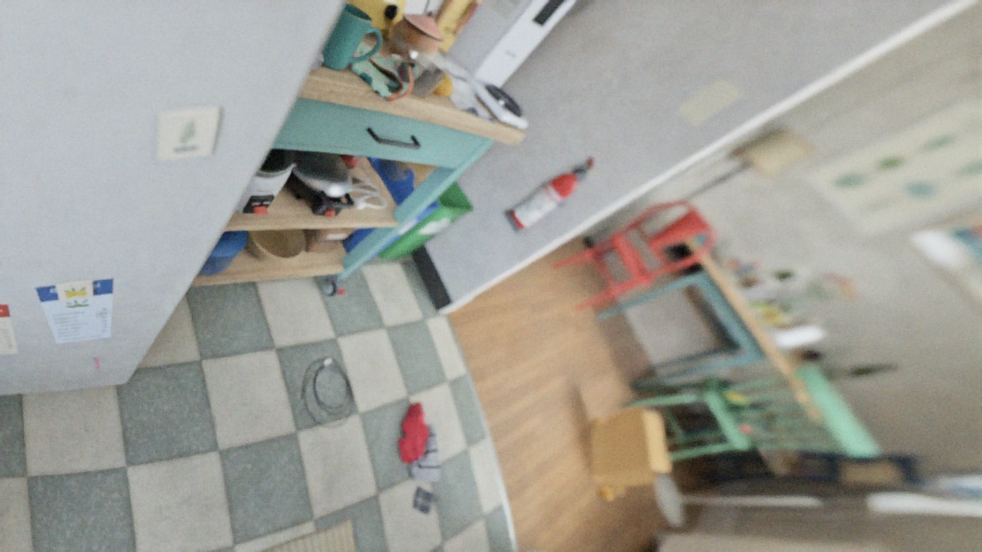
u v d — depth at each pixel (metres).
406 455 0.955
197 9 0.156
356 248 1.071
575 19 0.463
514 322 1.228
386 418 1.050
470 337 1.193
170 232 0.348
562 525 0.739
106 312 0.513
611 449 0.763
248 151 0.254
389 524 0.873
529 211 0.737
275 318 1.236
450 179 0.674
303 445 1.025
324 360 1.160
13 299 0.446
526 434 0.956
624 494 0.685
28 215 0.304
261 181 0.719
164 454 1.026
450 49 0.532
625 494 0.681
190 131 0.231
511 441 0.952
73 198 0.290
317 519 0.909
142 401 1.102
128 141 0.240
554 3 0.300
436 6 0.624
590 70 0.470
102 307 0.495
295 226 0.847
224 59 0.183
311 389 1.112
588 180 0.551
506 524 0.796
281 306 1.259
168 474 0.998
